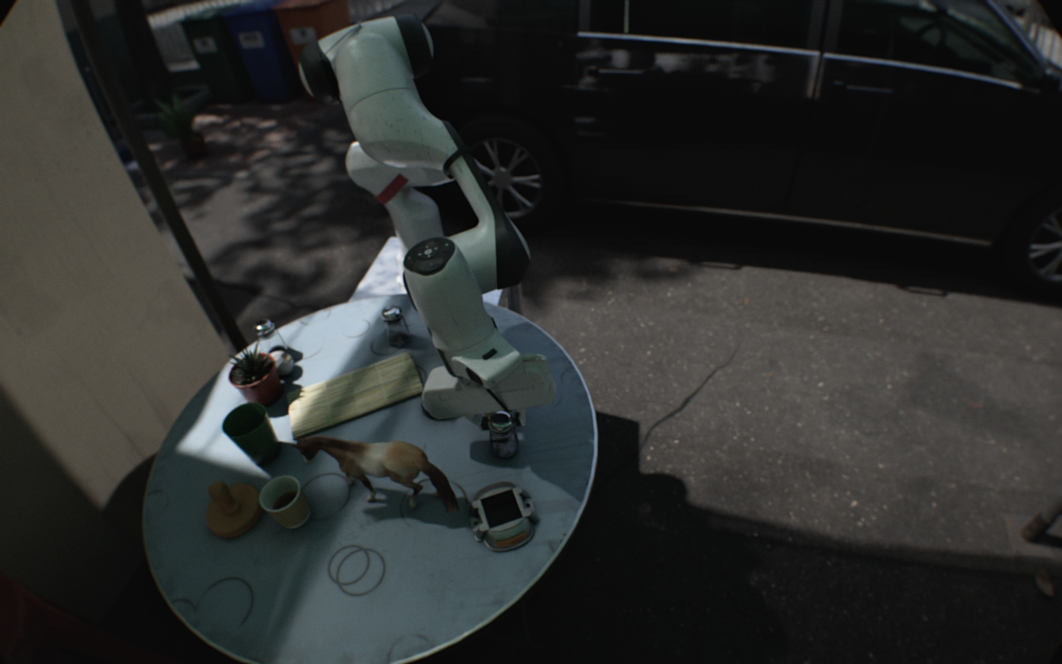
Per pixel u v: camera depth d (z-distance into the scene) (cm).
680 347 207.8
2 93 91.0
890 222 219.5
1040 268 213.0
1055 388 177.2
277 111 477.0
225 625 66.9
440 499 80.4
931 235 217.5
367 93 69.9
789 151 210.2
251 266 273.0
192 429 93.6
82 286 120.0
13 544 107.9
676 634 129.8
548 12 206.1
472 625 66.3
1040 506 143.2
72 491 124.6
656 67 204.4
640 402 188.0
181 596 69.9
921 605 127.8
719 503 156.7
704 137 216.2
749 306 224.2
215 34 459.2
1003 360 190.4
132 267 133.7
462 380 77.6
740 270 243.9
